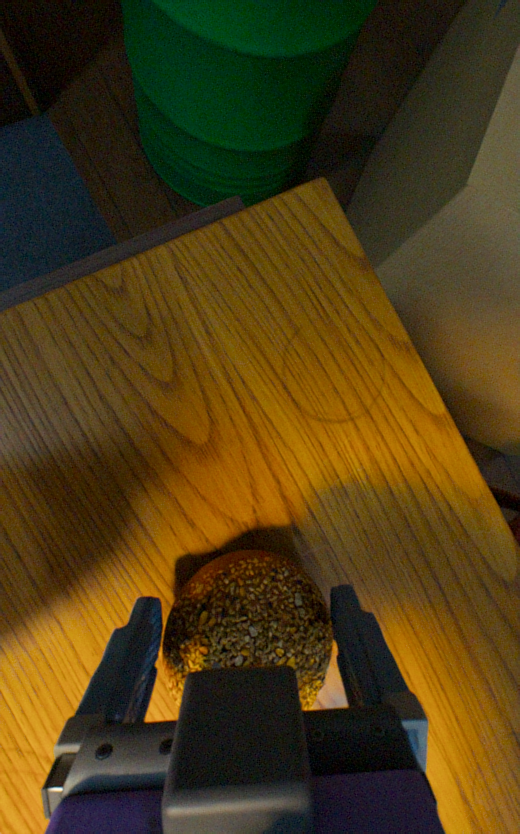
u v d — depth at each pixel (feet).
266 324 0.864
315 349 0.880
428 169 2.160
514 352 2.594
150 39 2.864
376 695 0.463
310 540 0.846
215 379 0.834
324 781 0.342
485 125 1.645
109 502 0.778
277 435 0.850
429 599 0.886
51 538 0.755
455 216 1.730
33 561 0.746
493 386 3.214
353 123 4.894
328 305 0.893
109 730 0.395
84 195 4.237
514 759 0.895
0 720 0.718
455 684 0.882
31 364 0.771
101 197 4.268
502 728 0.895
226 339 0.845
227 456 0.827
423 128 2.698
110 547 0.773
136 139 4.384
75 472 0.771
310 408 0.868
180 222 0.955
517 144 1.630
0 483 0.746
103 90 4.357
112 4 4.446
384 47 5.055
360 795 0.330
